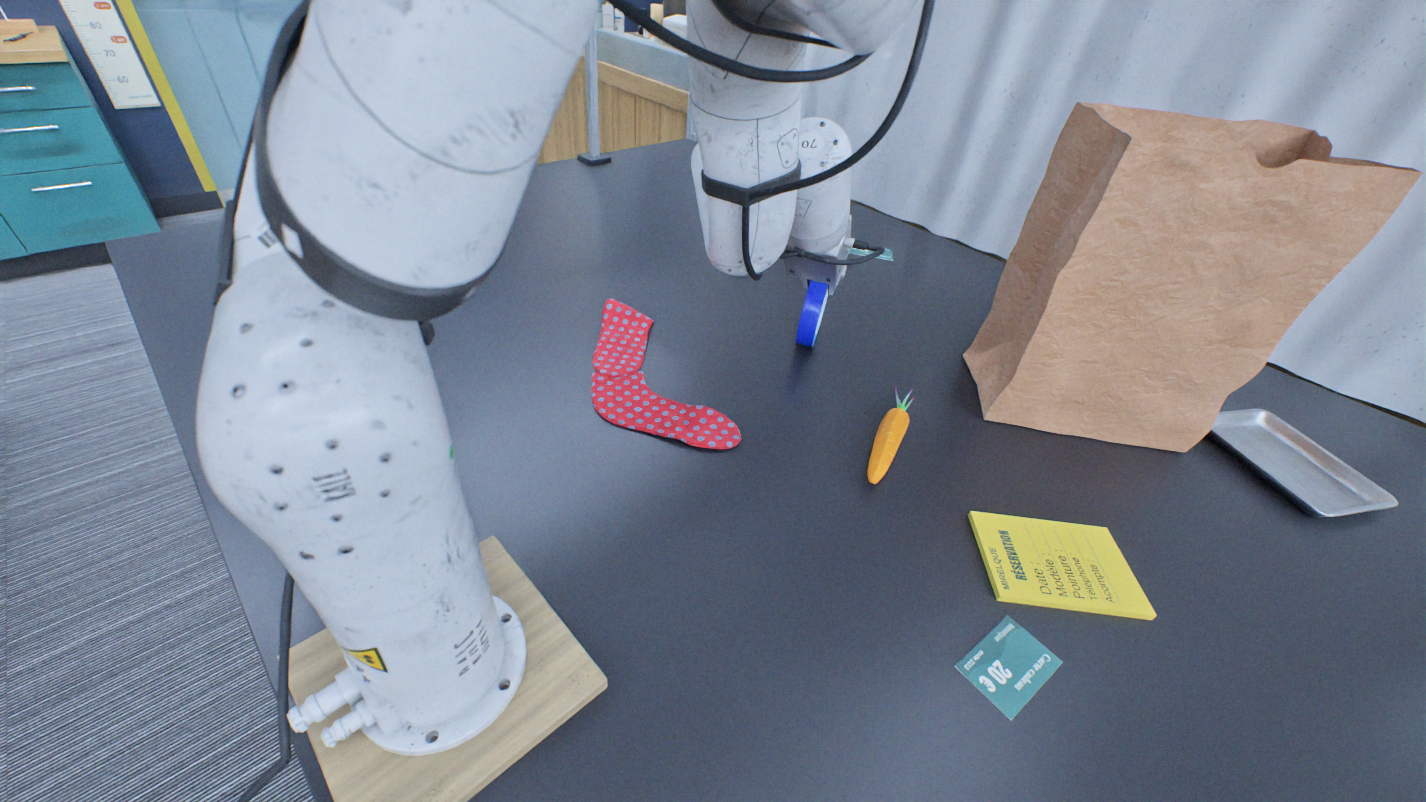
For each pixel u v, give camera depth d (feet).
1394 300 2.667
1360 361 2.819
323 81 0.611
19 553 4.658
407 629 1.083
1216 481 2.325
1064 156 2.185
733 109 1.342
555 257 3.357
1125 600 1.819
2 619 4.247
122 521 4.962
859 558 1.893
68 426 5.742
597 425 2.283
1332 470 2.404
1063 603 1.792
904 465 2.249
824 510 2.039
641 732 1.435
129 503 5.107
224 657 4.168
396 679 1.178
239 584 1.649
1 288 7.462
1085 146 2.081
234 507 0.791
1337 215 1.794
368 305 0.724
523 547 1.821
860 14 0.843
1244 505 2.231
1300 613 1.867
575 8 0.643
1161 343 2.150
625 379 2.504
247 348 0.772
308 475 0.761
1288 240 1.863
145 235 3.165
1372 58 2.440
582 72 7.049
